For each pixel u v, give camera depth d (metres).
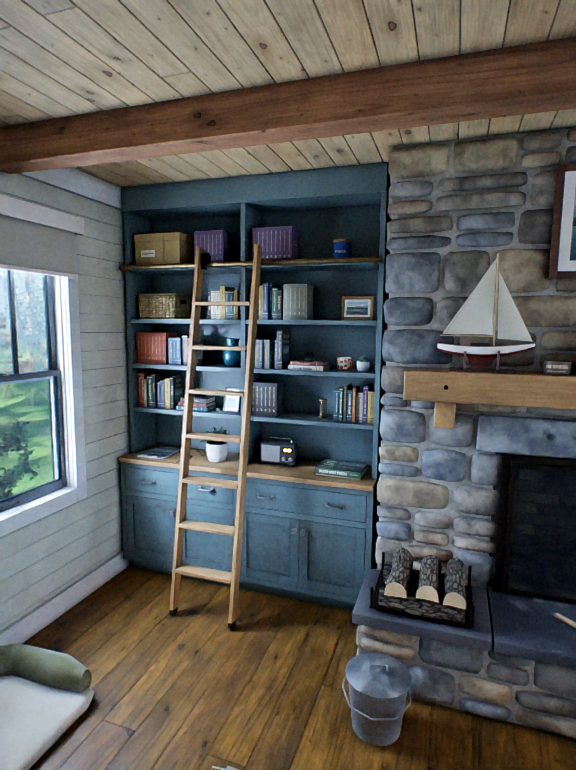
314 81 1.847
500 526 2.534
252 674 2.536
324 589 3.094
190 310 3.624
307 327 3.349
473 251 2.461
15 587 2.719
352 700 2.151
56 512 2.979
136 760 2.028
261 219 3.358
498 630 2.245
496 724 2.233
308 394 3.403
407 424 2.648
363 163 2.808
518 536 2.986
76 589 3.145
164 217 3.544
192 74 1.833
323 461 3.247
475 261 2.445
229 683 2.471
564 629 2.258
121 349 3.480
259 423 3.517
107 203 3.235
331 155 2.682
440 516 2.660
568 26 1.517
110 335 3.361
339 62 1.742
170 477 3.370
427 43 1.616
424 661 2.330
